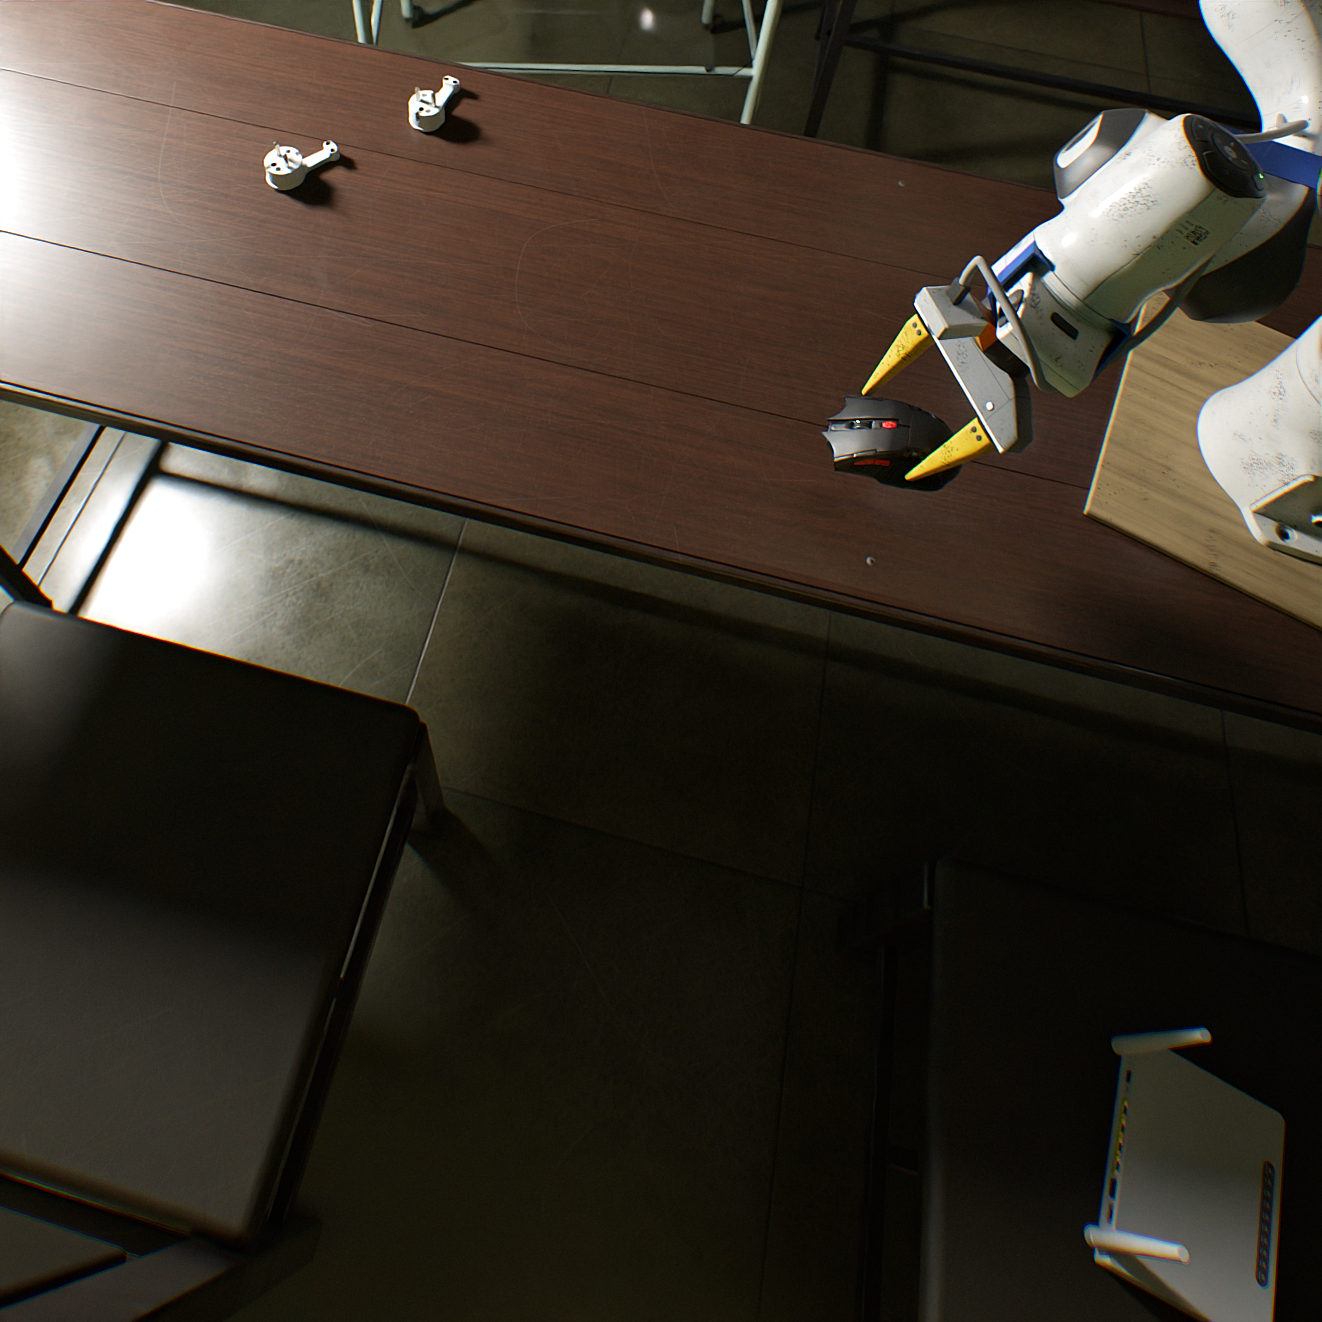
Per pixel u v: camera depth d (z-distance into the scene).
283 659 1.701
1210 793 1.660
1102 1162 1.020
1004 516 0.974
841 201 1.192
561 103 1.260
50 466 1.874
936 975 1.111
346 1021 1.283
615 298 1.096
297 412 0.997
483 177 1.184
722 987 1.473
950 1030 1.076
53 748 1.184
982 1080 1.052
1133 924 1.141
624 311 1.086
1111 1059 1.069
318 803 1.166
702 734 1.669
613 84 2.530
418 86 1.263
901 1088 1.417
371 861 1.142
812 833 1.594
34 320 1.041
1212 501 0.986
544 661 1.722
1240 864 1.602
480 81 1.274
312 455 0.972
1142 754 1.689
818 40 2.665
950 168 1.232
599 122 1.245
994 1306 0.955
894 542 0.953
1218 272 0.806
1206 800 1.653
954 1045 1.068
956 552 0.951
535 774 1.621
